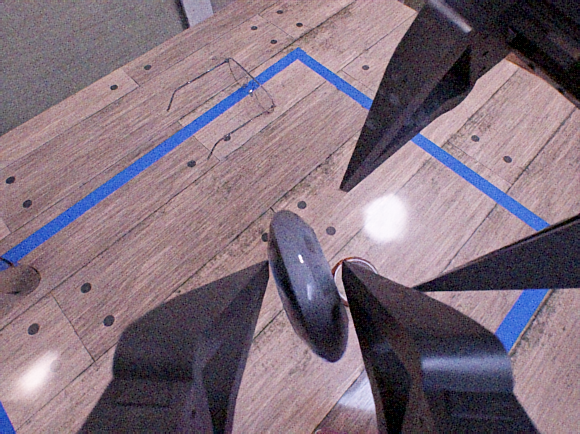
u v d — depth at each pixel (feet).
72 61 1.949
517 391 1.175
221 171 1.596
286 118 1.743
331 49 1.982
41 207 1.513
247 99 1.805
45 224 1.474
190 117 1.749
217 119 1.742
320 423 1.134
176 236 1.446
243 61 1.939
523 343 1.246
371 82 1.858
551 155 1.630
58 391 1.181
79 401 1.167
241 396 1.172
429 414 0.200
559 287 0.294
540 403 1.158
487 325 1.275
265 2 2.190
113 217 1.488
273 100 1.800
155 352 0.224
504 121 1.728
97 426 0.194
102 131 1.709
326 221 1.475
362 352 0.367
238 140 1.679
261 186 1.558
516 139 1.675
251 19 2.112
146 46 2.227
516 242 0.378
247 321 0.381
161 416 0.200
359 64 1.923
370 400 1.164
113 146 1.666
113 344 1.250
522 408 0.199
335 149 1.652
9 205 1.518
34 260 1.400
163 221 1.478
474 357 0.212
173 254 1.409
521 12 0.338
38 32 1.731
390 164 1.610
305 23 2.092
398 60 0.377
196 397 0.229
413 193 1.537
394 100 0.389
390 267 1.380
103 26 1.944
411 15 2.123
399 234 1.446
